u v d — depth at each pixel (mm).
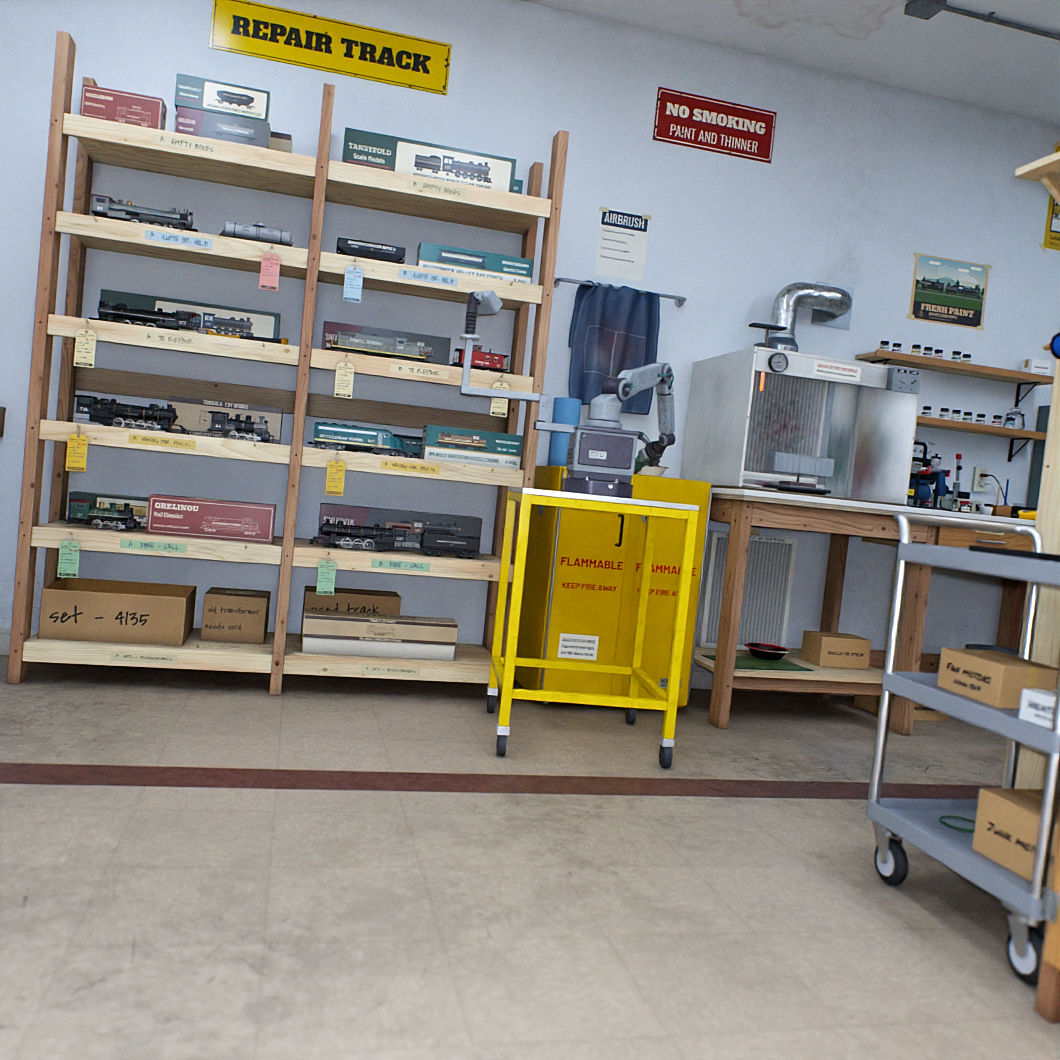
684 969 1605
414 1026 1359
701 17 3673
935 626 4339
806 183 4026
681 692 3520
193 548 3110
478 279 3274
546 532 3498
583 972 1561
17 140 3294
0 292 3315
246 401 3519
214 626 3332
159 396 3445
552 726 3162
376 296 3628
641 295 3815
